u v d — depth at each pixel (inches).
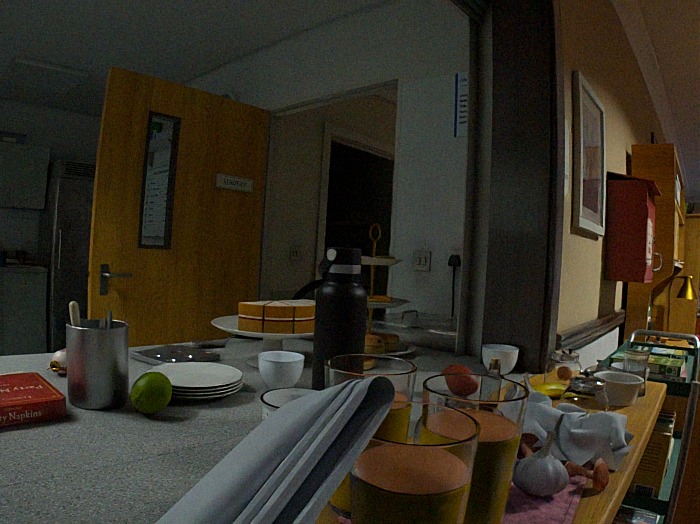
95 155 178.68
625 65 80.28
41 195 152.42
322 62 101.26
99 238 82.72
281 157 120.91
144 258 90.15
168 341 94.96
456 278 78.65
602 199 58.35
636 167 75.96
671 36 85.82
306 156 127.61
